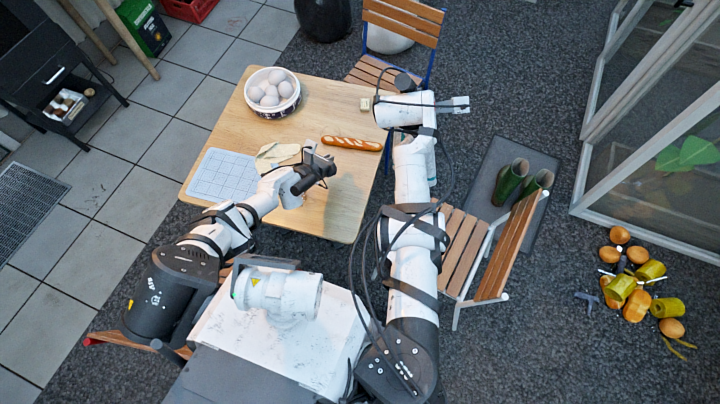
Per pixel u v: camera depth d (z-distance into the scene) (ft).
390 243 2.203
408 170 2.405
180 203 7.168
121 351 6.036
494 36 8.942
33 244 6.859
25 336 6.164
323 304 1.949
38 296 6.446
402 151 2.418
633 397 5.623
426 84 6.580
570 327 6.069
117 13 7.824
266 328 1.855
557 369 5.807
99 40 8.191
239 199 4.471
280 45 8.943
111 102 8.279
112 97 8.340
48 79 6.472
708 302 6.199
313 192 4.506
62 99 7.616
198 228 2.663
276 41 9.004
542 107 8.002
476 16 9.251
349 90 5.182
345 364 1.805
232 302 1.925
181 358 1.865
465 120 7.891
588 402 5.606
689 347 5.908
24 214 7.123
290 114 5.021
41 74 6.343
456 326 5.806
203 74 8.589
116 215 7.085
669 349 5.884
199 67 8.681
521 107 8.012
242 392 1.674
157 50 8.781
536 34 8.946
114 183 7.387
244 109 5.072
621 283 5.909
